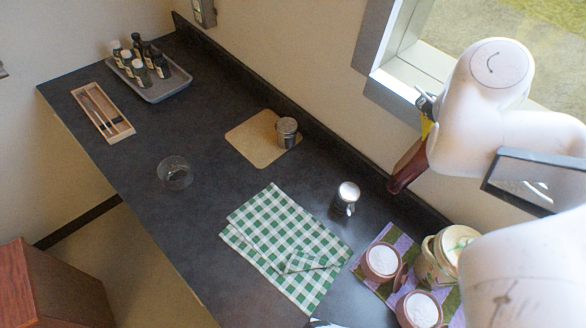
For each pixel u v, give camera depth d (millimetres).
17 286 975
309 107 1008
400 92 695
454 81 325
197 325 1498
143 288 1574
